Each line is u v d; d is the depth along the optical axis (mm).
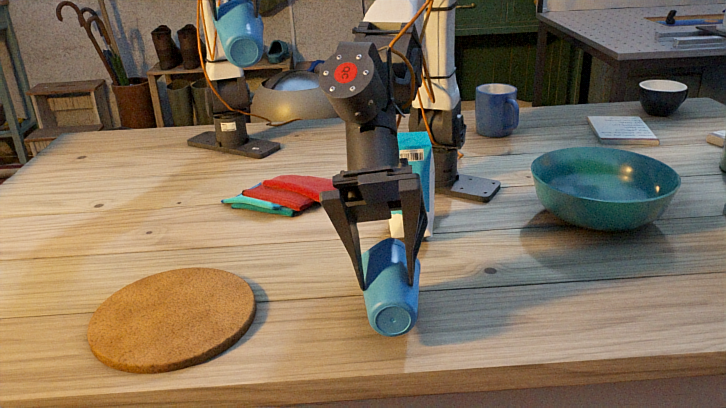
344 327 681
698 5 2618
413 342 652
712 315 673
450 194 980
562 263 783
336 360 631
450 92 905
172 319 687
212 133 1287
